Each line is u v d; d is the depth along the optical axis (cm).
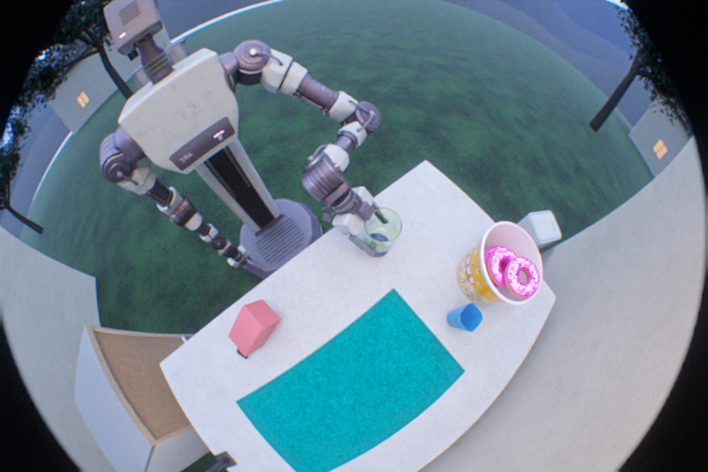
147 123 26.2
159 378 52.3
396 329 51.0
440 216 65.1
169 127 31.0
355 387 44.7
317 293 55.8
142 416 27.9
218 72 30.4
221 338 49.7
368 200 48.9
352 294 55.6
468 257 50.7
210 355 47.3
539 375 38.4
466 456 31.1
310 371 46.6
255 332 41.2
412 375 45.5
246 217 98.5
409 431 38.6
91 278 114.9
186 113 32.0
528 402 33.0
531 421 26.0
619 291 26.1
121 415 21.2
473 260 46.2
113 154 23.6
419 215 65.3
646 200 22.6
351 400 43.2
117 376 32.3
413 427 39.1
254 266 107.7
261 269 106.7
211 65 28.0
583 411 13.9
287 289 56.3
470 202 67.4
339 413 41.6
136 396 33.2
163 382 52.3
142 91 24.7
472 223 63.9
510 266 40.2
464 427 37.2
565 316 47.3
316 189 39.8
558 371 32.3
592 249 53.4
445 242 61.3
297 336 50.9
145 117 24.9
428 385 44.0
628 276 24.3
